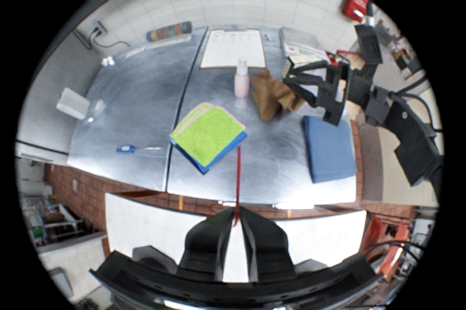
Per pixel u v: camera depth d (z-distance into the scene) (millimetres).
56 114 271
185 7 335
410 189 385
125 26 341
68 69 248
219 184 310
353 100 129
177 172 320
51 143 267
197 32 420
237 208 125
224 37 394
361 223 258
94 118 386
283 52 360
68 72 257
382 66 576
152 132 344
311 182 295
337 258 248
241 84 283
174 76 374
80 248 635
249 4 325
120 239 298
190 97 353
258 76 280
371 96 93
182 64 382
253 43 378
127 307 105
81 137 380
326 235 268
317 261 248
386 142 734
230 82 353
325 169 284
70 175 1378
